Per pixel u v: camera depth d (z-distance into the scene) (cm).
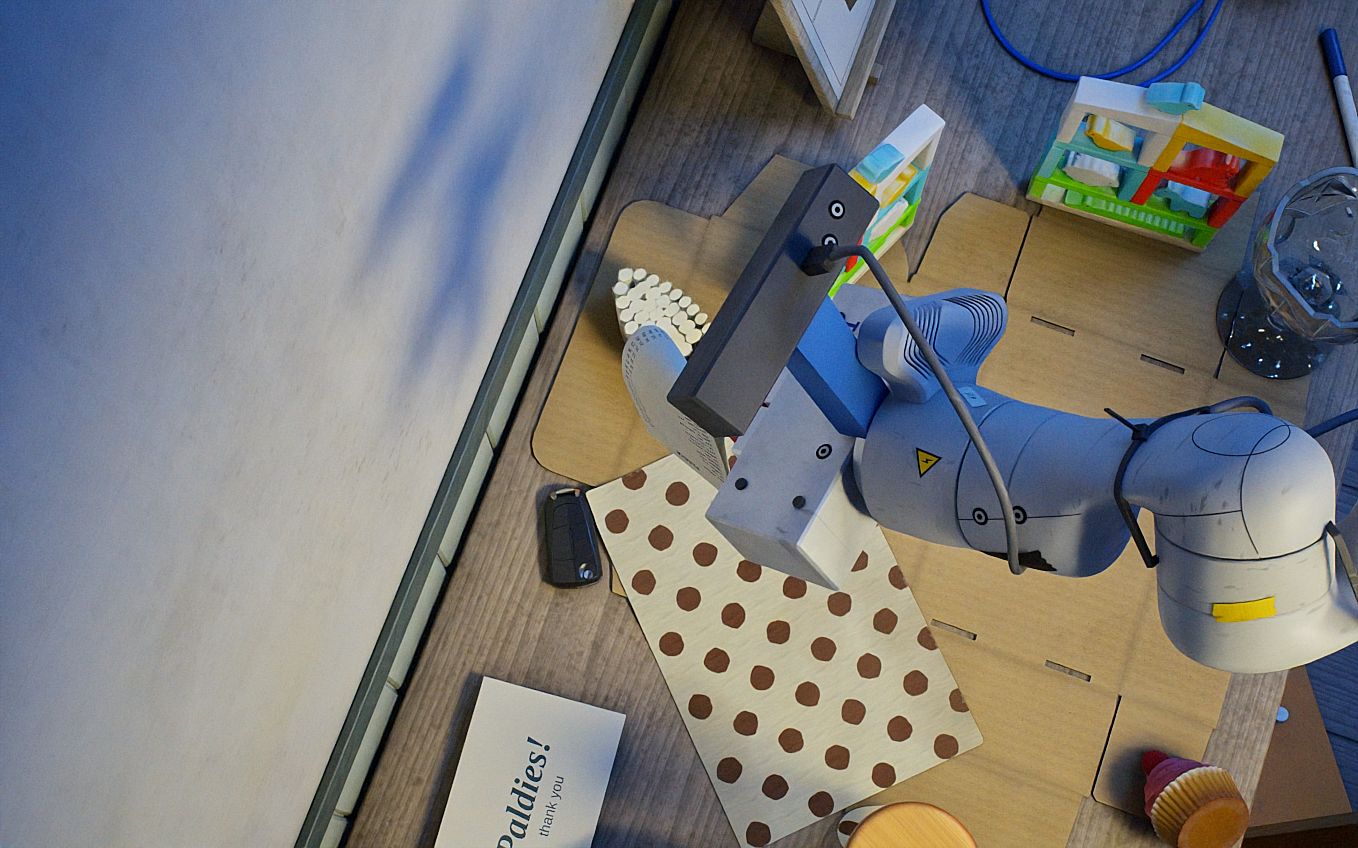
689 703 132.8
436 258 101.6
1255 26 146.3
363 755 128.6
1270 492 70.8
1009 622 134.1
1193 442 73.3
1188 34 146.1
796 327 78.6
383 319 95.0
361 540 107.3
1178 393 138.4
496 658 133.7
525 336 134.3
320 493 94.7
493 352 126.6
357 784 130.1
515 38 102.0
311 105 73.0
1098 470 75.8
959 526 81.9
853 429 85.0
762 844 130.4
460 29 90.4
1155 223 139.8
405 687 135.7
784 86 144.9
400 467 110.7
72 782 72.9
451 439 122.8
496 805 129.6
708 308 140.0
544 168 122.0
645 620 134.1
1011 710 132.5
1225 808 124.4
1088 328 139.7
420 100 87.8
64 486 61.9
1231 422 73.8
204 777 91.7
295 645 100.5
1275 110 144.5
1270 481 70.9
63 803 72.7
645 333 99.8
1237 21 146.4
